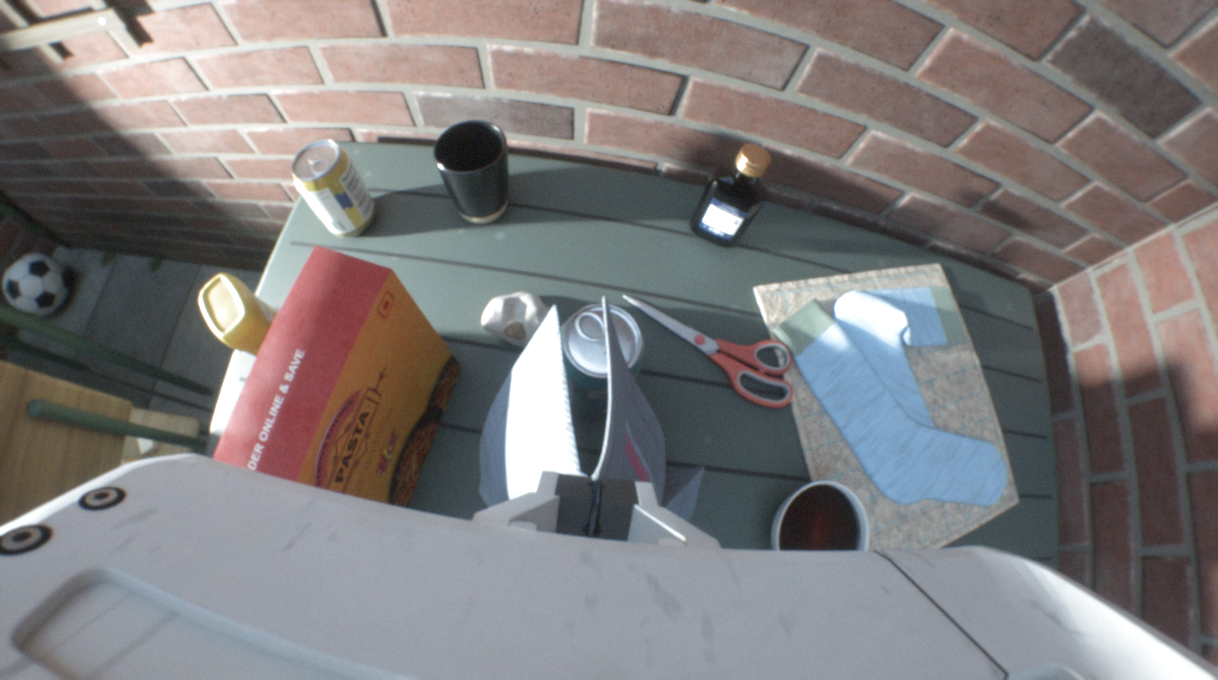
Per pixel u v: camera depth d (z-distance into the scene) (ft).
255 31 1.237
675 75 1.385
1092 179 1.199
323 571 0.173
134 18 1.085
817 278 1.680
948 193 1.566
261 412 0.707
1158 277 1.268
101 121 1.629
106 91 1.434
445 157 1.422
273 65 1.417
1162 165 0.982
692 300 1.614
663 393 1.503
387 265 1.569
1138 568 1.171
